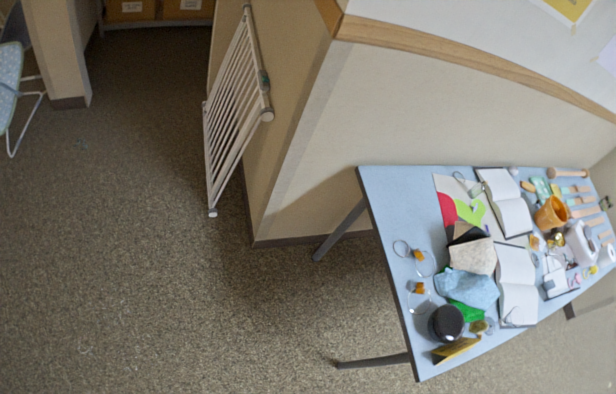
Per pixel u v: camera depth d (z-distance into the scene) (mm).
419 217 1043
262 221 1362
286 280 1594
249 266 1578
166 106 1905
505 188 1200
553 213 1100
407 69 745
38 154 1503
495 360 1651
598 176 1716
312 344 1470
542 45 695
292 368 1390
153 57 2089
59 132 1609
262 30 1210
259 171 1352
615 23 586
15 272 1181
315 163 1055
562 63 768
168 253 1494
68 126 1645
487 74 795
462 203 1129
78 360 1117
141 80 1957
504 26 633
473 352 855
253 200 1508
